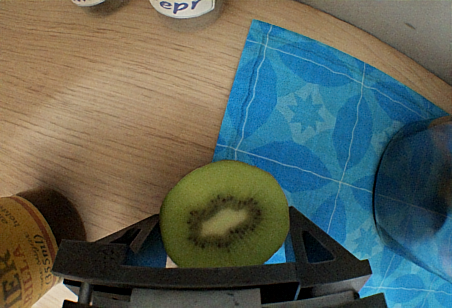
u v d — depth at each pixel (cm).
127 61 15.3
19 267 7.8
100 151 15.3
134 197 15.4
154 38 15.3
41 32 15.0
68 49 15.1
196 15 13.2
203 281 7.5
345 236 15.4
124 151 15.3
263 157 15.5
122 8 15.2
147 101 15.4
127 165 15.4
